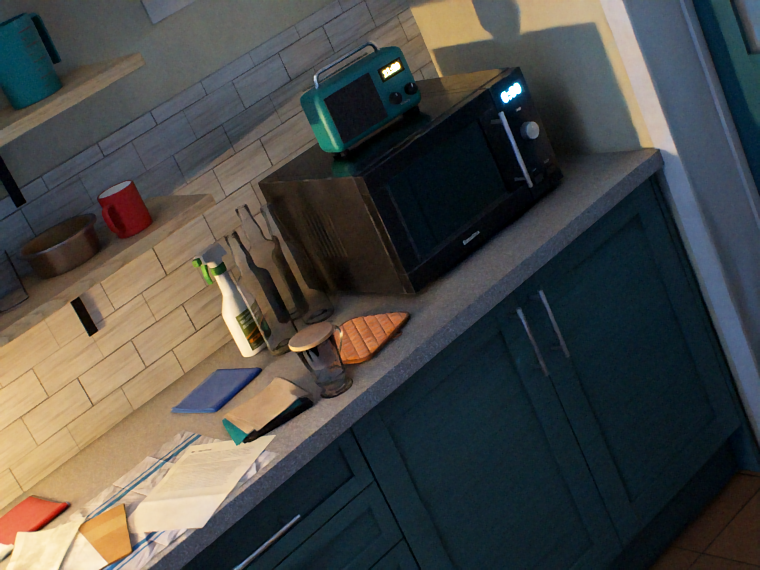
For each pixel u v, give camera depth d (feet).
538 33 10.320
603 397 9.942
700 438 10.604
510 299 9.299
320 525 8.361
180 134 9.916
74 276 8.618
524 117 9.915
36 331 9.270
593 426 9.847
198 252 10.038
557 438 9.621
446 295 9.202
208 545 7.869
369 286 9.699
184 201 9.171
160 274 9.847
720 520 10.749
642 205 10.106
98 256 8.818
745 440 11.005
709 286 10.431
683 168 9.961
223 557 7.965
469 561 9.170
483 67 10.974
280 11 10.482
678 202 10.177
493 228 9.757
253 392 9.110
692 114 10.081
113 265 8.636
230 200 10.195
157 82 9.842
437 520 8.983
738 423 10.893
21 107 8.626
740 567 10.134
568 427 9.687
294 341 8.449
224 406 9.106
